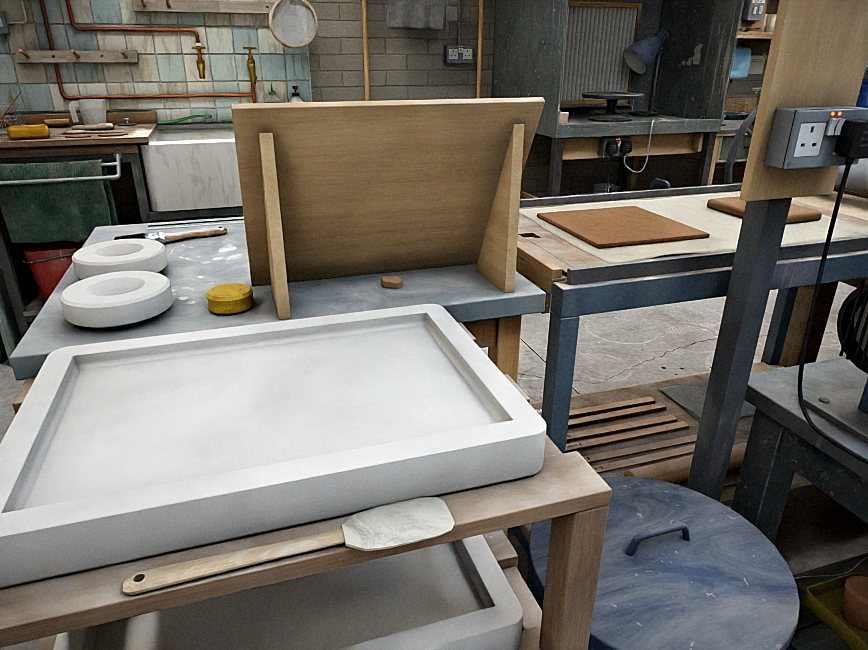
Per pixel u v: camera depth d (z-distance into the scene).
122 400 0.705
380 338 0.857
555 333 1.113
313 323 0.859
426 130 0.907
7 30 2.592
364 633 0.726
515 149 0.942
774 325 2.034
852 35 0.937
